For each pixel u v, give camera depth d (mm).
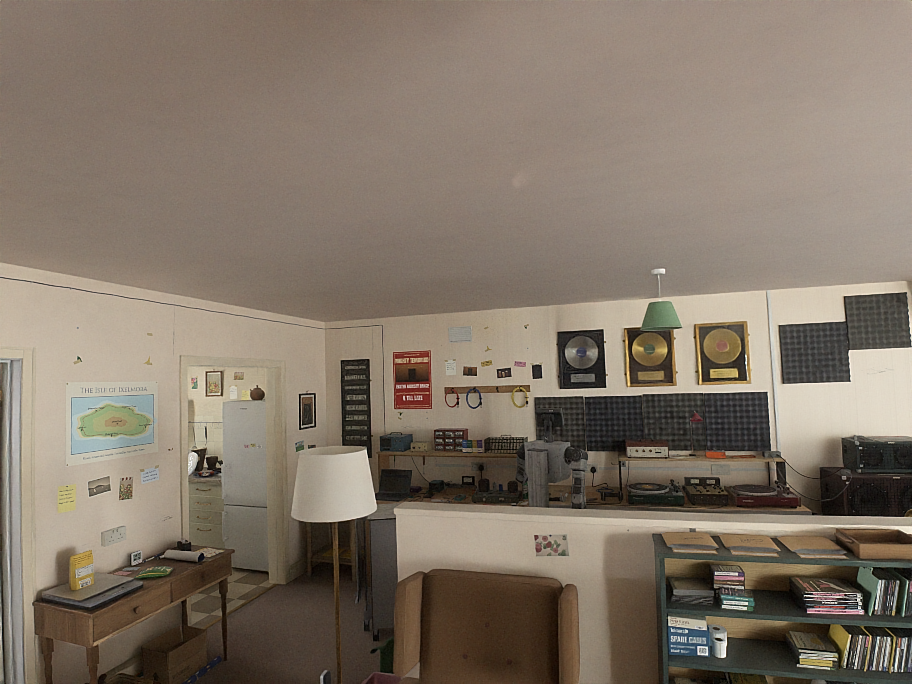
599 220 2163
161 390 3388
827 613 1654
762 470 4107
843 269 3358
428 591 2078
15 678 2446
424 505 2384
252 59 1005
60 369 2735
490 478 4816
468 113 1253
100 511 2912
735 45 999
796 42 987
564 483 4605
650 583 2006
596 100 1206
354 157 1481
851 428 3938
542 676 1864
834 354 3985
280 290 3533
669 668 1959
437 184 1711
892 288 3898
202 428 5818
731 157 1544
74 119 1188
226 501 4935
